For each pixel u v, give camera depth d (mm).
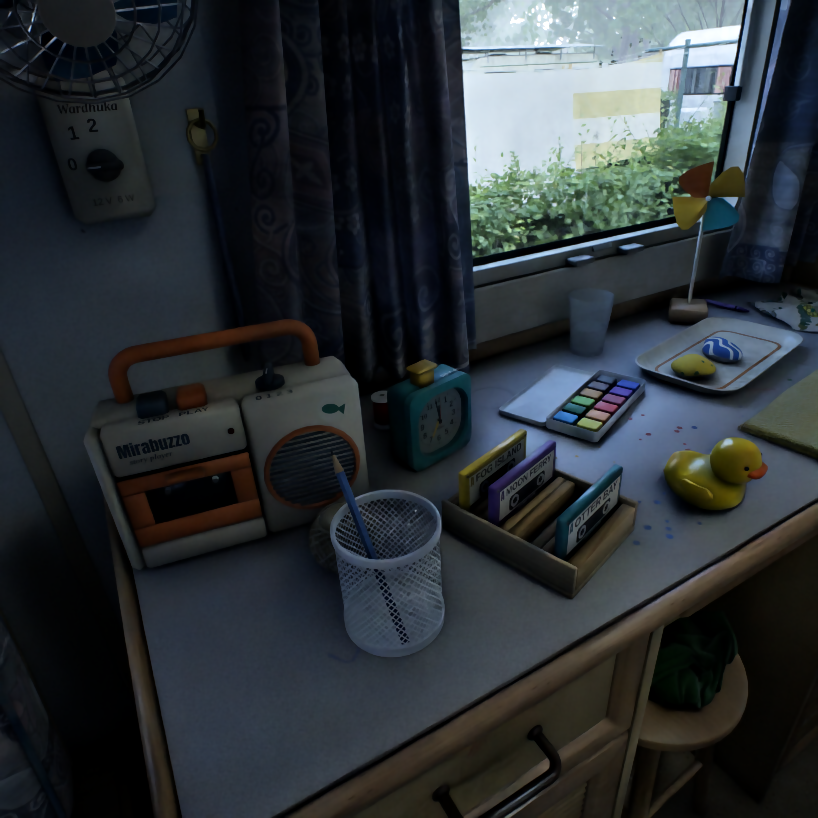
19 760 570
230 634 468
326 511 517
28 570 705
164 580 526
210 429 493
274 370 553
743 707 808
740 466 524
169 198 621
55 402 646
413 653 443
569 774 563
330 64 575
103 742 854
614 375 809
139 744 899
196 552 542
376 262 707
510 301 873
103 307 632
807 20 870
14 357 609
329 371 543
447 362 793
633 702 564
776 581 890
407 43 595
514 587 495
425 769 380
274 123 551
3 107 525
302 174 610
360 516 445
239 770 372
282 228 598
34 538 694
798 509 561
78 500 702
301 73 558
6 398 618
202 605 497
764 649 945
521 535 515
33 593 720
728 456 528
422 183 669
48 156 556
